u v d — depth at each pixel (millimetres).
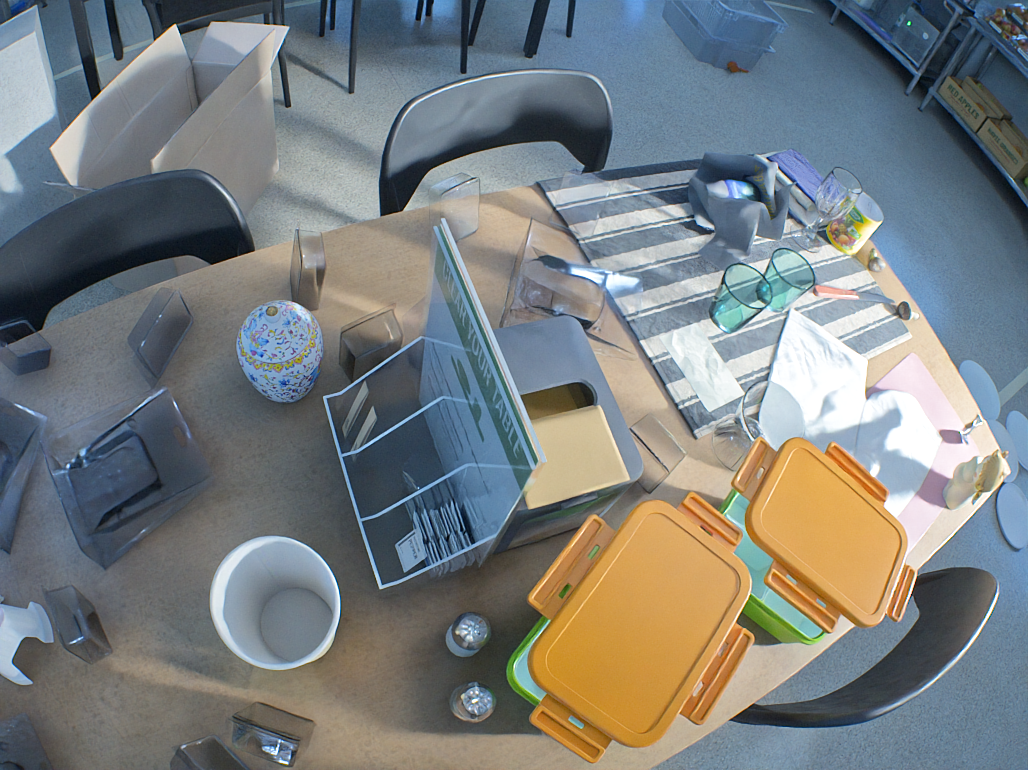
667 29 2819
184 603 591
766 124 2537
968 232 2623
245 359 627
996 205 2936
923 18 2916
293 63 2151
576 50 2506
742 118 2509
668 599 525
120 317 726
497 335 636
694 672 496
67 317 1480
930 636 766
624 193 988
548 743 600
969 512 844
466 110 1030
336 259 829
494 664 631
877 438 831
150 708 527
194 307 755
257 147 1633
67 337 696
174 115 1535
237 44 1489
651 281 907
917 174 2745
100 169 1278
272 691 571
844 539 584
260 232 1730
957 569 857
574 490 575
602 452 598
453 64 2285
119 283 1522
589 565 535
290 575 584
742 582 542
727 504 703
